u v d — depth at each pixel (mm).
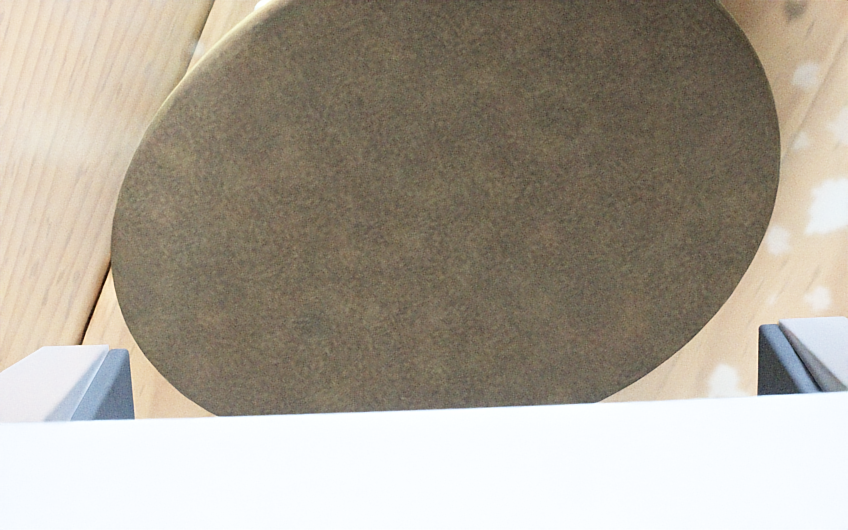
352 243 244
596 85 234
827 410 63
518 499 56
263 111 238
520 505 55
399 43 233
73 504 57
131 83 253
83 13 249
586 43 232
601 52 233
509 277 245
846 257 258
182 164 241
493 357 249
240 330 249
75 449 62
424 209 242
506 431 62
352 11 232
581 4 231
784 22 245
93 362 153
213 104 237
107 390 149
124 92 253
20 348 269
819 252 258
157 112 241
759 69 233
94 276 264
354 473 59
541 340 248
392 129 238
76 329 268
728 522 53
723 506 54
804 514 53
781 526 53
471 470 58
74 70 252
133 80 252
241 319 249
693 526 53
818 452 58
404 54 234
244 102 237
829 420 61
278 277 246
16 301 266
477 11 232
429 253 244
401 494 57
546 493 56
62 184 259
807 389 141
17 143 257
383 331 248
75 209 260
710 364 265
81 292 265
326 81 236
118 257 246
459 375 250
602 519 54
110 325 267
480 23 232
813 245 257
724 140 236
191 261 246
